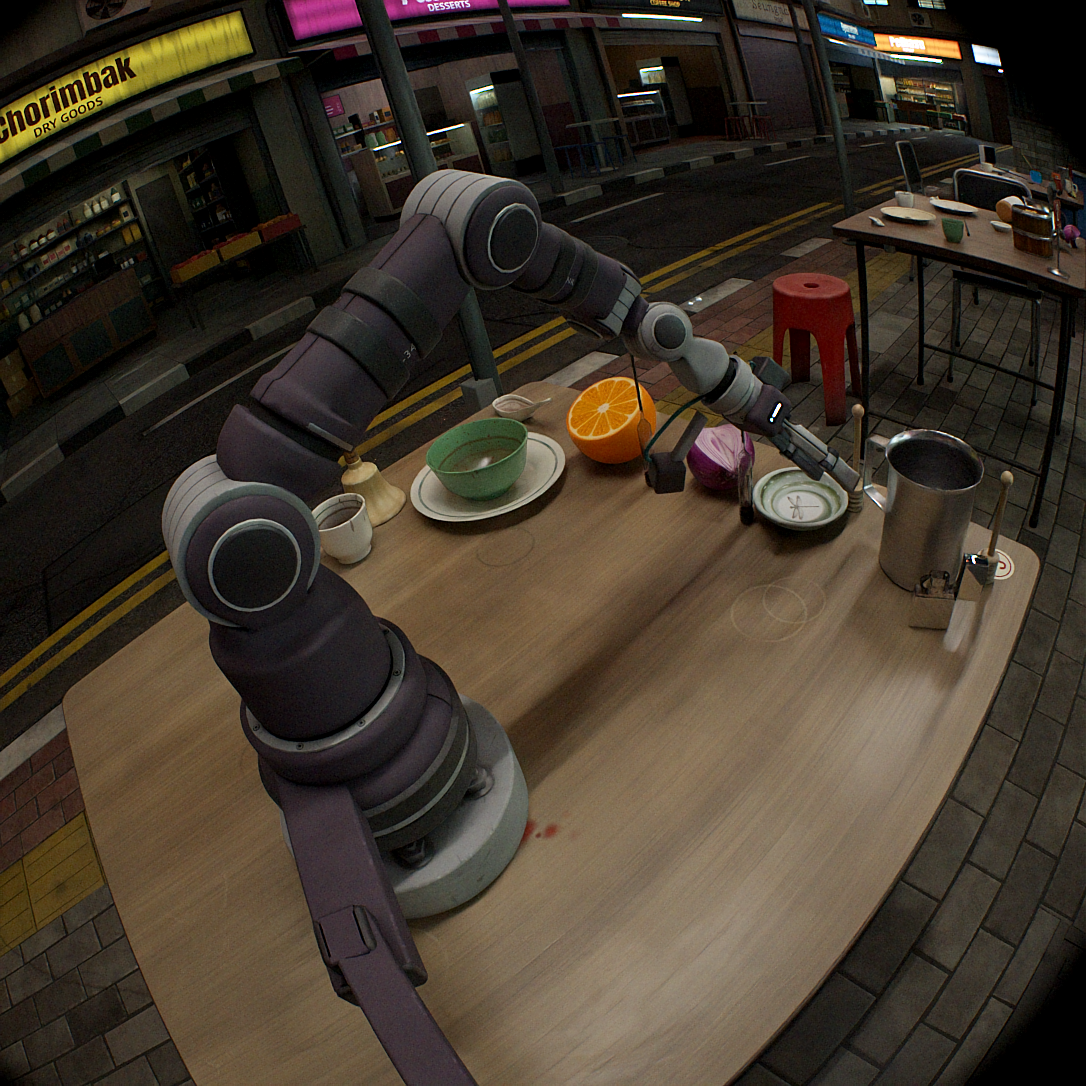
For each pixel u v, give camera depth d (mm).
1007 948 675
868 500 577
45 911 1230
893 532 467
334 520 737
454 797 369
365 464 762
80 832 1442
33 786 1617
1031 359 1963
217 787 513
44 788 1605
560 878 387
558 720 489
